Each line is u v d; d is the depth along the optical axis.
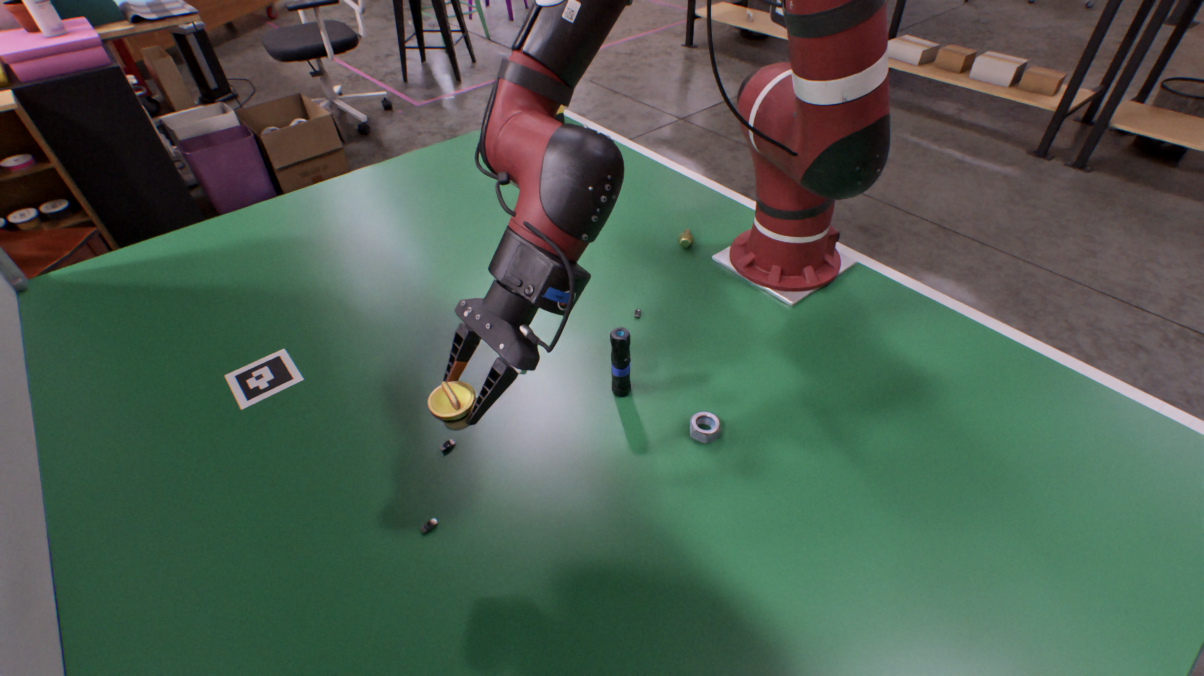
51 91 2.111
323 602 0.708
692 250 1.217
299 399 0.948
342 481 0.832
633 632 0.673
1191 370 1.878
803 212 1.027
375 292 1.145
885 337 1.013
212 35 4.864
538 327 1.058
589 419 0.901
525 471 0.836
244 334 1.067
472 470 0.839
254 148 2.622
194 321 1.097
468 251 1.238
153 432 0.907
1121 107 2.815
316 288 1.160
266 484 0.832
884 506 0.779
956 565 0.719
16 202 2.181
